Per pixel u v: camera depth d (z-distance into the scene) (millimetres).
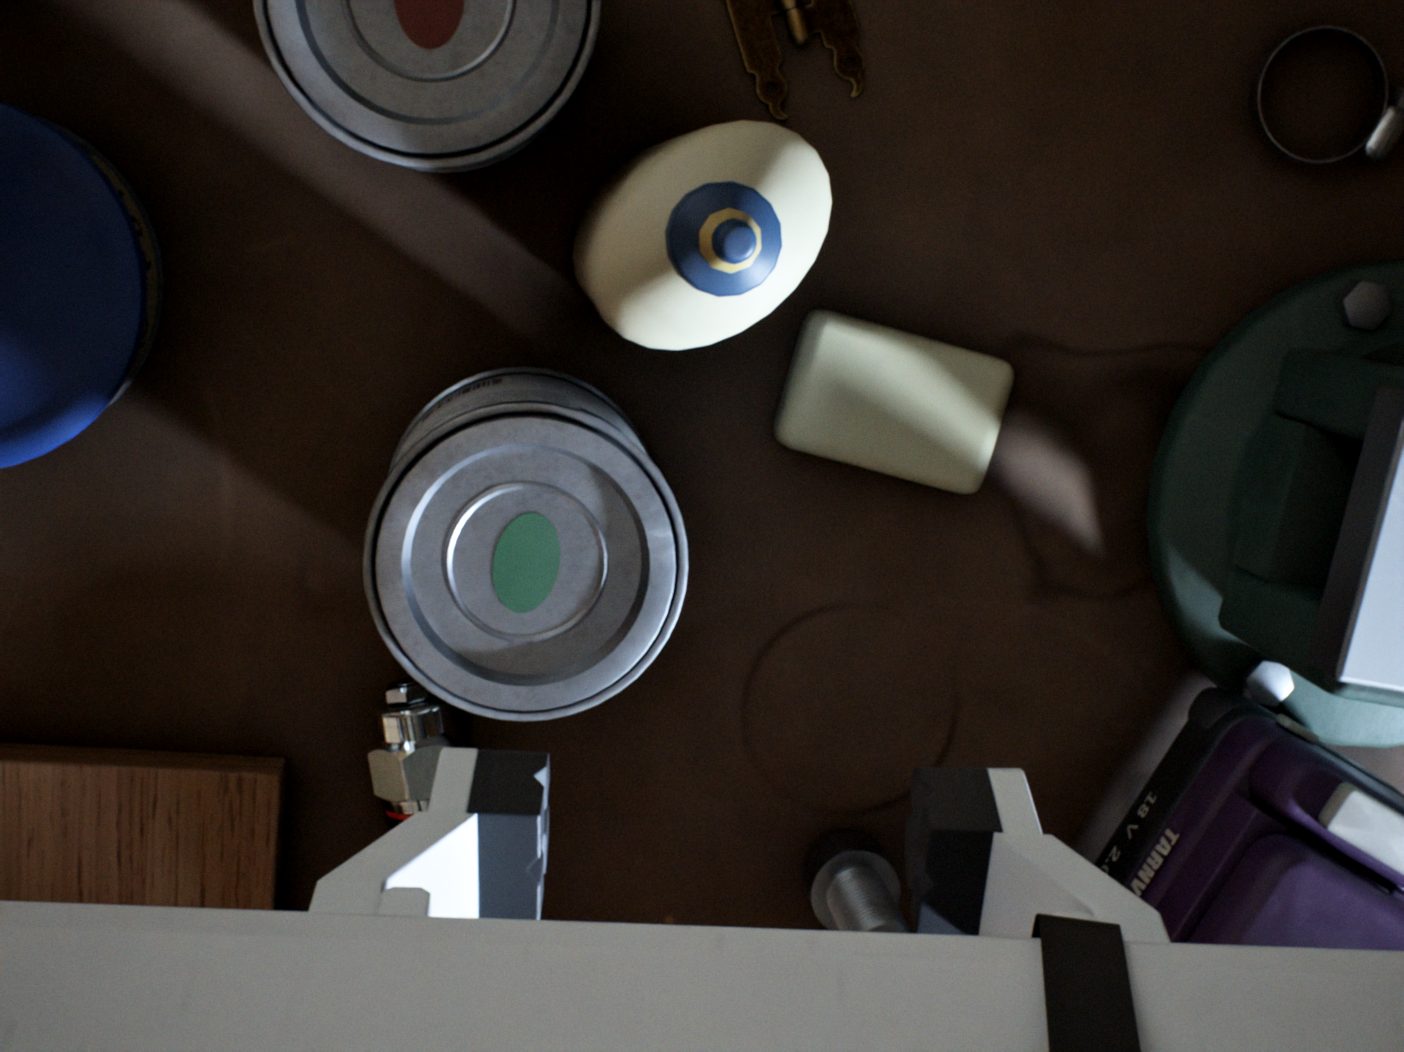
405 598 480
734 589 593
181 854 573
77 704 580
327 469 573
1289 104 580
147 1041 179
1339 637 492
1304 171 585
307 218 558
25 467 564
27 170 503
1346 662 490
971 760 613
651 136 563
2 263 507
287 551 577
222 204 555
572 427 475
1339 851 549
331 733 590
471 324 569
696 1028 184
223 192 554
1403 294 579
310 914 198
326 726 589
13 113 498
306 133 553
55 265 509
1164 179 581
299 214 557
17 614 573
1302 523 544
